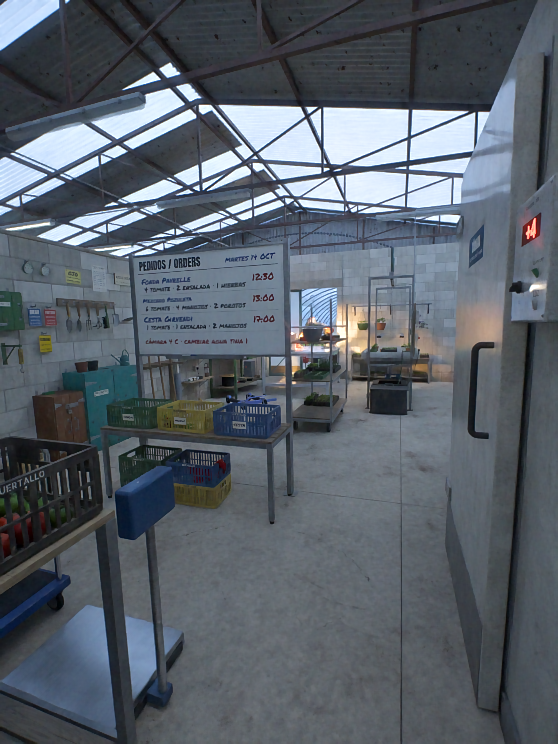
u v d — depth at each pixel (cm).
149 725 122.1
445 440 413.3
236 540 228.8
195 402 289.8
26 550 70.9
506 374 108.0
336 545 221.4
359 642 153.0
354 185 646.8
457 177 506.1
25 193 554.5
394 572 196.0
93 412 390.5
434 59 305.5
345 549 217.2
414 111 386.6
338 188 657.5
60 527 78.3
